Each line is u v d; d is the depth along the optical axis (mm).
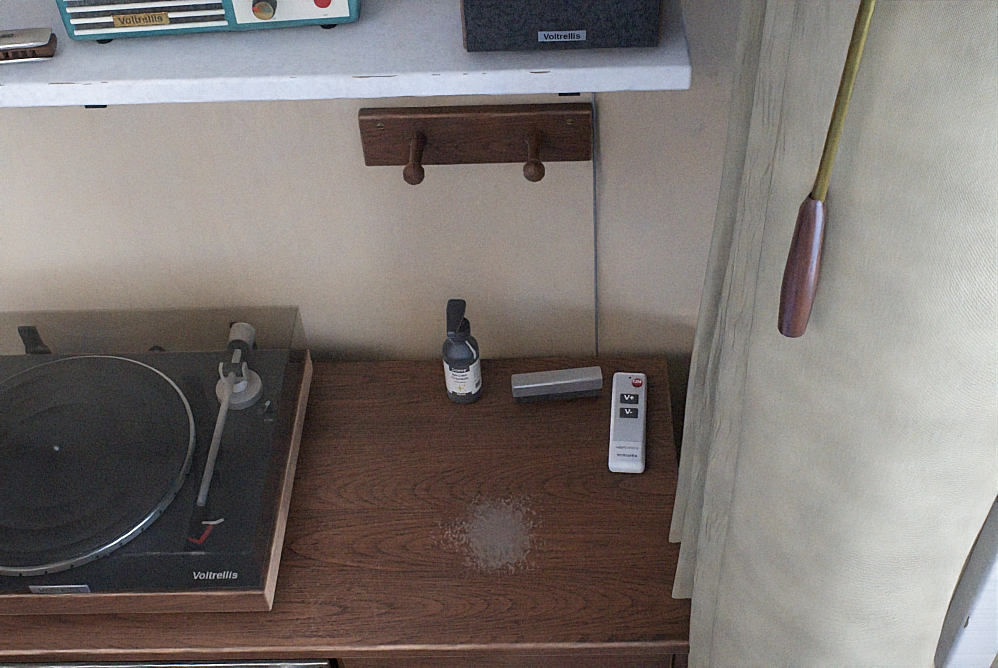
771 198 727
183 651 1233
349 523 1335
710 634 1169
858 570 883
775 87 715
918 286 691
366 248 1459
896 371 740
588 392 1446
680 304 1525
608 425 1420
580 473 1372
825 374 774
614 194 1396
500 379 1478
